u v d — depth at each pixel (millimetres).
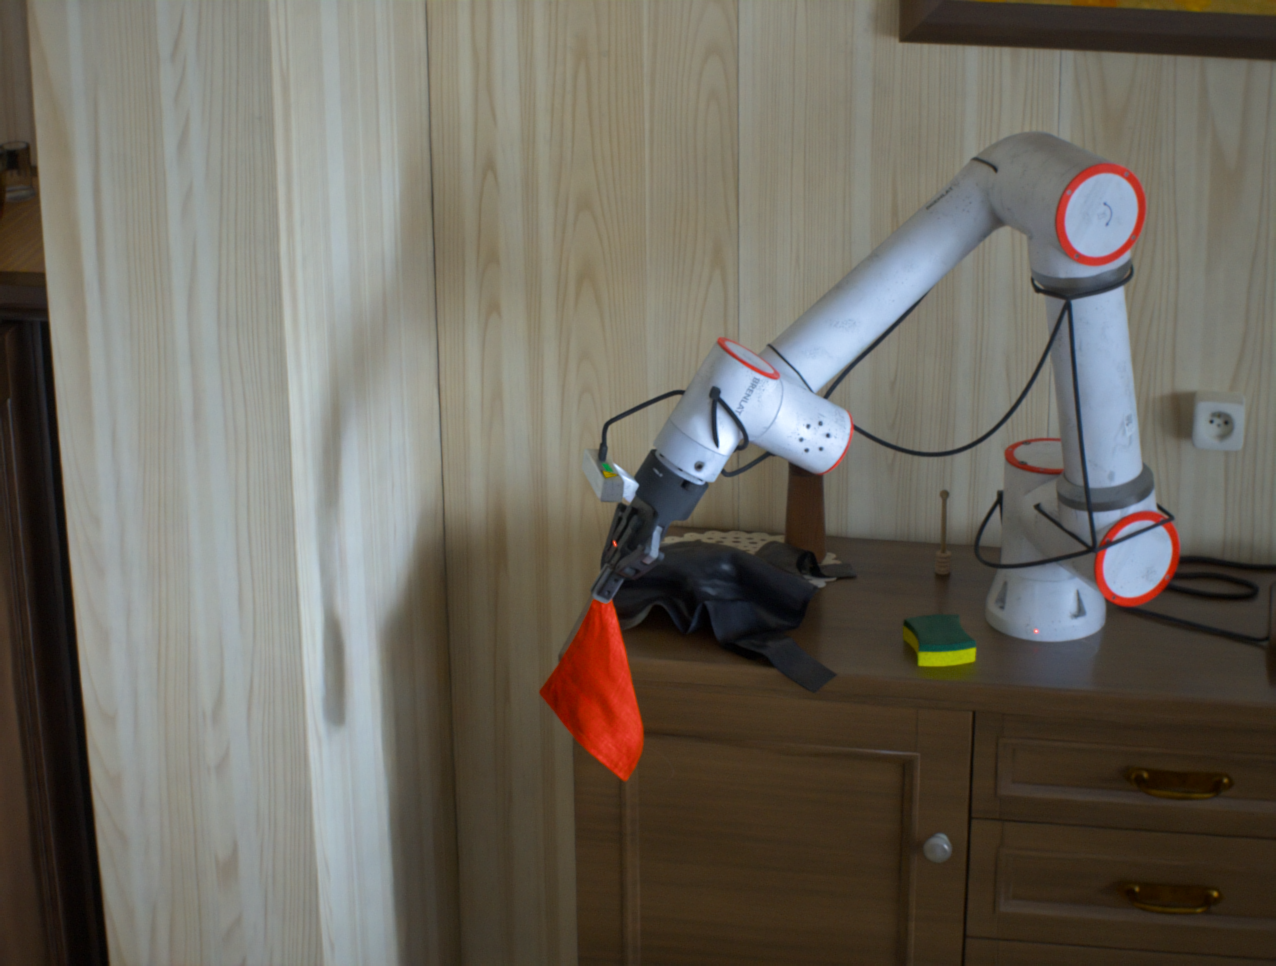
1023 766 3465
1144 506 3343
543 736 4061
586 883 3637
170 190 3205
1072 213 3165
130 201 3220
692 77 3679
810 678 3440
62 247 3257
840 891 3577
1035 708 3417
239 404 3281
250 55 3129
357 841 3646
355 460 3540
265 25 3113
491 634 4021
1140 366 3693
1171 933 3496
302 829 3466
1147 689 3386
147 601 3398
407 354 3741
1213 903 3464
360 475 3565
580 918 3658
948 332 3730
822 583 3689
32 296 3392
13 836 3535
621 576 3225
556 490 3923
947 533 3829
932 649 3449
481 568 3988
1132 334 3680
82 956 3748
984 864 3514
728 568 3574
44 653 3571
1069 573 3505
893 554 3777
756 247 3743
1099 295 3233
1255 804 3414
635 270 3788
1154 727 3404
